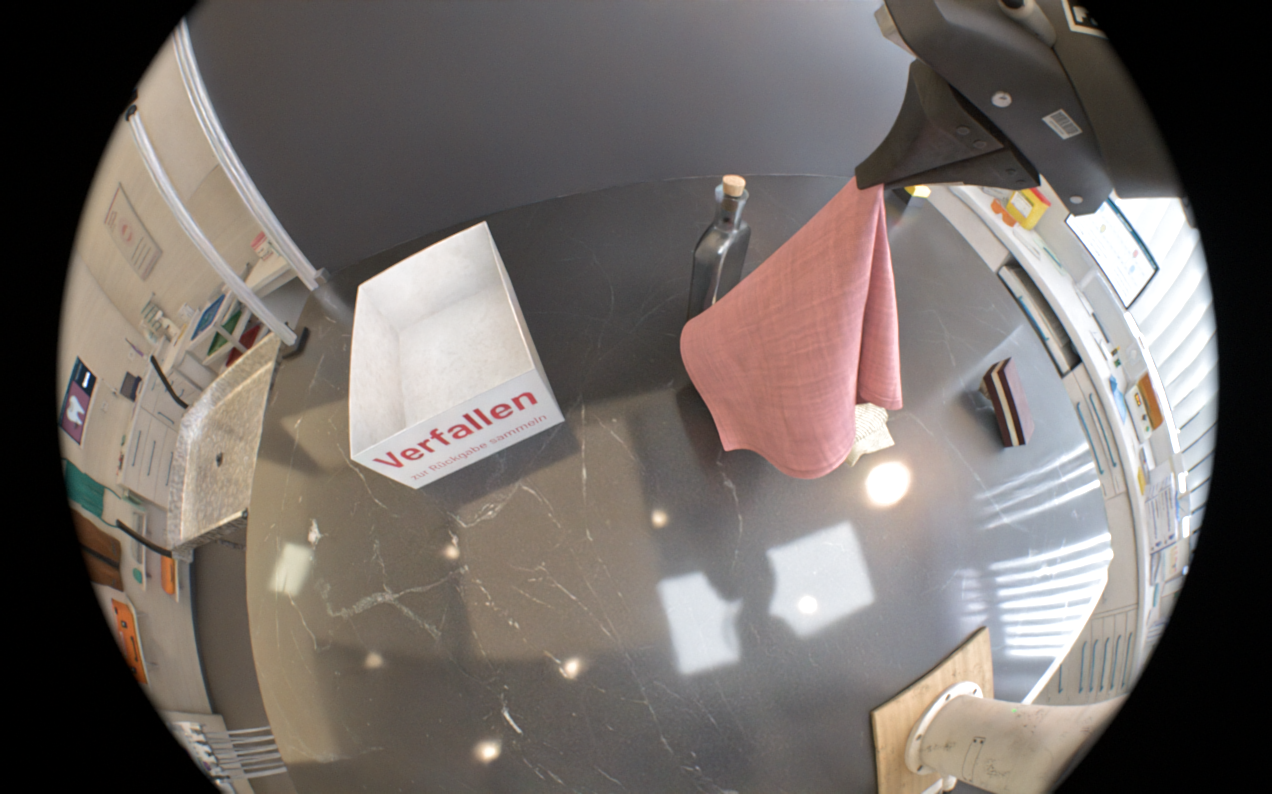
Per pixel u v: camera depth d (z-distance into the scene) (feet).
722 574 0.944
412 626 0.847
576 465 1.140
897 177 0.319
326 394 1.330
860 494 1.027
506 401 0.965
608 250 1.673
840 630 0.808
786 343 0.645
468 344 1.413
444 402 1.274
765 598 0.894
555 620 0.889
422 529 1.026
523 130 1.541
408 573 0.943
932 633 0.727
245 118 0.650
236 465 1.841
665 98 1.536
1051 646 0.450
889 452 1.091
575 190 1.969
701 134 1.769
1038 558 0.726
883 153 0.316
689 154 1.885
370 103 1.071
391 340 1.363
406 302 1.379
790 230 1.737
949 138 0.188
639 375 1.303
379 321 1.289
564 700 0.754
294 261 1.541
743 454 1.133
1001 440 1.047
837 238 0.466
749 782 0.561
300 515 1.016
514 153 1.648
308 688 0.611
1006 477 0.958
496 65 1.174
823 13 1.027
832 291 0.502
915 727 0.518
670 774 0.607
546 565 0.976
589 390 1.280
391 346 1.344
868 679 0.699
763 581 0.922
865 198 0.398
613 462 1.141
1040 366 1.223
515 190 1.860
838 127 1.744
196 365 2.741
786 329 0.633
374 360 1.142
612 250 1.672
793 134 1.802
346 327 1.551
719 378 0.998
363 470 1.134
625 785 0.587
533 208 1.932
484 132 1.482
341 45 0.707
